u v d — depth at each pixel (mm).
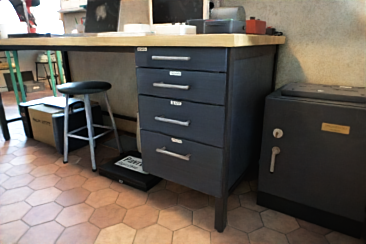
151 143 1129
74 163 1674
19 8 1919
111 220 1140
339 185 992
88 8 1538
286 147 1068
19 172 1563
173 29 944
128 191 1358
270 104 1058
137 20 1859
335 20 1210
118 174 1429
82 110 1872
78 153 1822
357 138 917
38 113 1933
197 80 916
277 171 1117
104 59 2160
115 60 2091
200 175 1023
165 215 1170
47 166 1636
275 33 1306
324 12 1226
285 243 1005
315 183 1040
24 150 1878
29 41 1420
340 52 1232
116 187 1396
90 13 1528
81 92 1443
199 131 969
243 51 937
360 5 1145
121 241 1020
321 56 1280
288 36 1339
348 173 963
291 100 1012
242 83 998
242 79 991
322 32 1251
